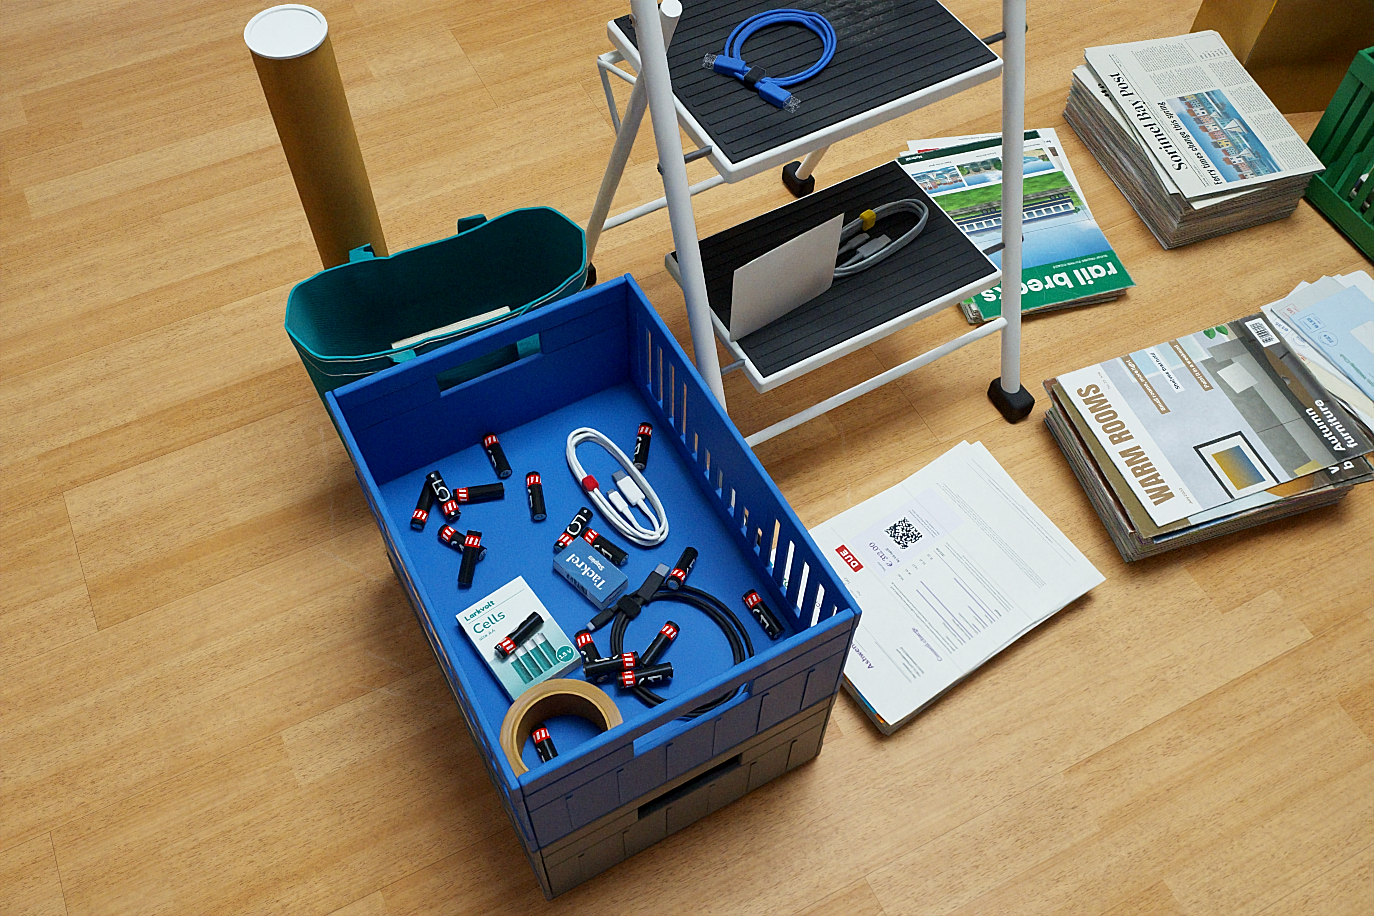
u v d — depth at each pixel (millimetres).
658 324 1119
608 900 1156
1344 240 1635
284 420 1459
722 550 1167
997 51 1844
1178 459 1341
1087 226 1608
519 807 918
